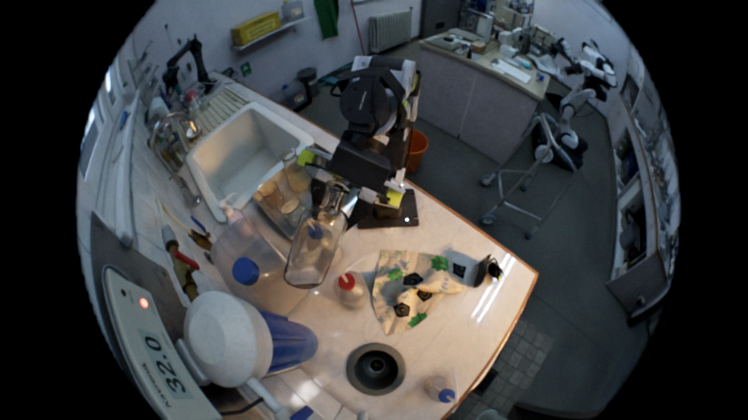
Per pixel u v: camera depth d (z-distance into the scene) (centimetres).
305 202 74.4
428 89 190.0
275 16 141.1
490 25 149.0
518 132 157.1
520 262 63.1
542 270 143.7
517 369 109.4
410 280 61.5
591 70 88.9
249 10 131.8
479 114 172.9
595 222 161.0
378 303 58.7
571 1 143.9
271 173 79.9
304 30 195.7
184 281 21.8
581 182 185.5
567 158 92.9
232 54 153.3
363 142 26.6
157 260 28.0
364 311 58.0
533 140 213.1
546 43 193.6
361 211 34.6
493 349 50.7
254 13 138.4
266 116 98.1
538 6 216.1
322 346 53.0
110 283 8.6
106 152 25.7
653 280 66.5
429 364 50.2
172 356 12.1
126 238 18.5
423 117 219.3
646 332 70.2
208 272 50.5
